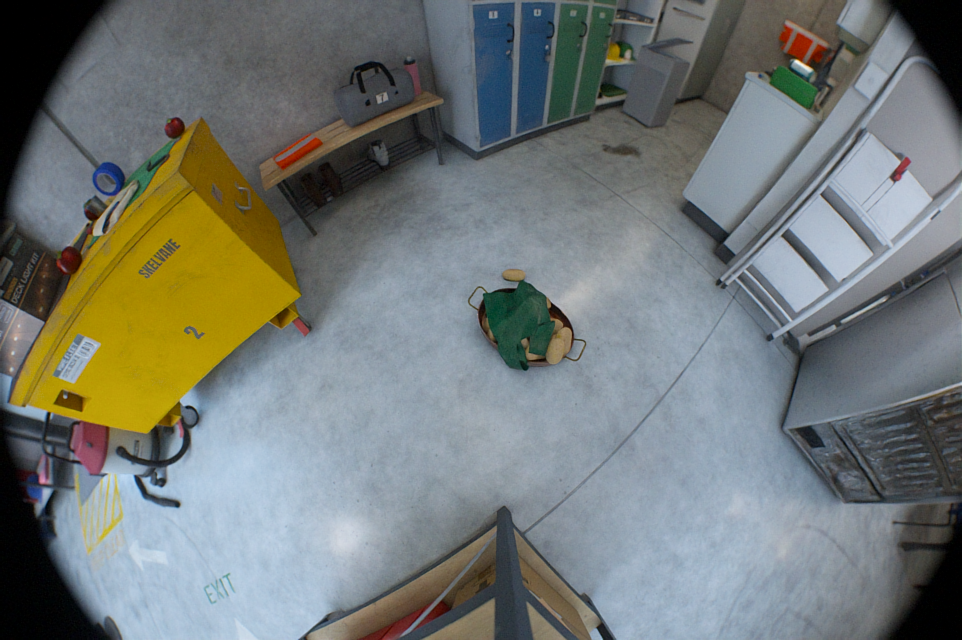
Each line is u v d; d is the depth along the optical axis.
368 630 0.517
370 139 1.436
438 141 1.464
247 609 0.563
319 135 1.137
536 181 1.538
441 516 0.830
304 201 1.349
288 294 0.872
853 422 0.541
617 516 0.815
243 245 0.623
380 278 1.247
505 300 1.076
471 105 1.284
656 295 1.202
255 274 0.716
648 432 0.943
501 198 1.469
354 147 1.408
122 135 0.434
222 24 0.465
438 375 1.052
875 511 0.578
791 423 0.827
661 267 1.273
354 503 0.834
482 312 1.155
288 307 0.924
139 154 0.549
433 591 0.596
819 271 0.826
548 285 1.222
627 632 0.603
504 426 0.970
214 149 0.610
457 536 0.799
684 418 0.958
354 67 0.958
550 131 1.806
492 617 0.295
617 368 1.057
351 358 1.079
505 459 0.919
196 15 0.359
